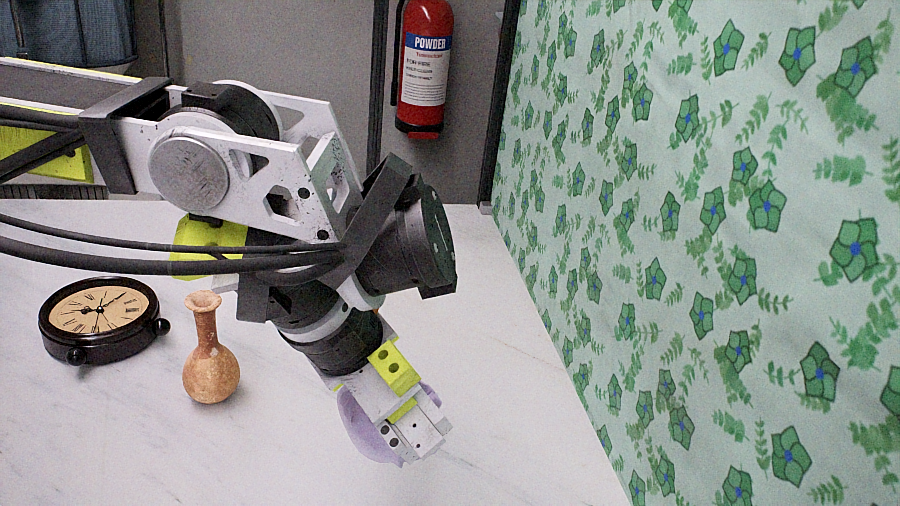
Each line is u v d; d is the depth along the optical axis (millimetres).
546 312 939
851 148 416
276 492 668
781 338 478
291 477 685
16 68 407
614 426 735
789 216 469
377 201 380
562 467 733
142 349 821
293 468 695
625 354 709
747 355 514
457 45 2121
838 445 427
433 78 1988
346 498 671
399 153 2276
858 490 412
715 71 552
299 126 422
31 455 675
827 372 436
